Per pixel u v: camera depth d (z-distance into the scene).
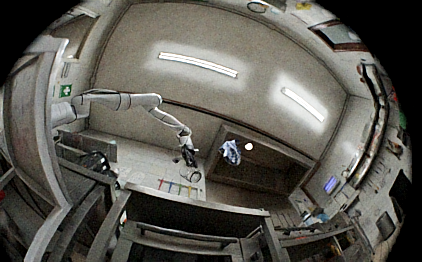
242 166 1.988
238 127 2.048
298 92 1.610
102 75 1.459
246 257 0.383
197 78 1.631
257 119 1.957
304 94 1.609
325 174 2.062
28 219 0.352
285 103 1.759
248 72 1.536
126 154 1.711
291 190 1.985
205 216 0.499
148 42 1.226
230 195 1.642
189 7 0.795
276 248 0.368
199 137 2.154
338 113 1.661
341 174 1.530
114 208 0.343
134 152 1.823
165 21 0.987
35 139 0.106
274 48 1.211
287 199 1.991
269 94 1.707
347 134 1.530
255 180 1.960
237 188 1.835
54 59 0.058
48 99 0.101
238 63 1.464
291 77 1.477
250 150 2.029
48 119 0.123
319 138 2.052
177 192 1.410
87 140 1.292
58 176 0.192
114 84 1.592
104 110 1.829
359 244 0.379
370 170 0.910
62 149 0.983
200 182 1.703
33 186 0.187
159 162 1.809
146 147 2.069
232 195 1.654
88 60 1.037
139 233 0.365
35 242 0.087
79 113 0.351
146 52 1.336
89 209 0.313
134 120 1.972
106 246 0.241
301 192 2.489
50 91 0.096
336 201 1.586
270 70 1.470
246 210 0.512
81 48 0.721
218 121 2.003
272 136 2.107
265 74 1.523
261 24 0.934
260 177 2.032
